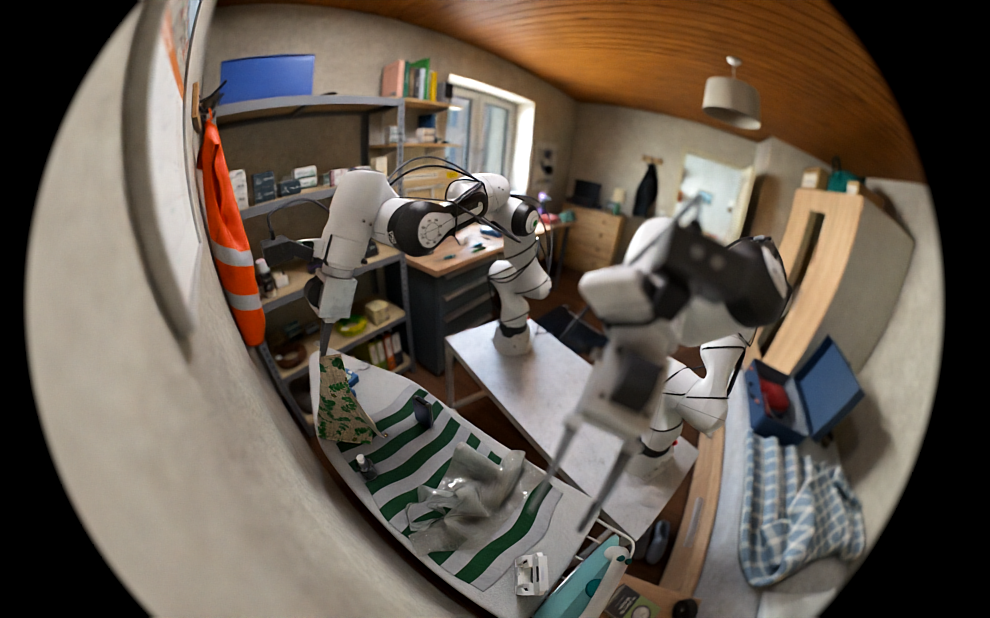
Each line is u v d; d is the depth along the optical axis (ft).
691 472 4.113
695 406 1.672
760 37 1.272
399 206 1.457
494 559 1.275
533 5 2.946
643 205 10.449
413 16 3.443
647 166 9.886
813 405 2.638
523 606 0.975
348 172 1.328
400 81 3.849
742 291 0.418
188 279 0.517
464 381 6.447
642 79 5.471
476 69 5.737
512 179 10.113
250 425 0.748
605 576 0.909
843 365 2.120
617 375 0.716
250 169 3.130
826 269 3.019
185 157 0.645
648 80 5.386
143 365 0.184
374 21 3.238
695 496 3.266
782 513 1.562
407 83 3.970
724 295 0.454
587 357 7.436
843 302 2.463
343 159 4.455
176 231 0.461
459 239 6.047
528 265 3.050
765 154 5.509
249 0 1.276
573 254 12.599
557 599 0.952
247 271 2.017
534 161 9.559
